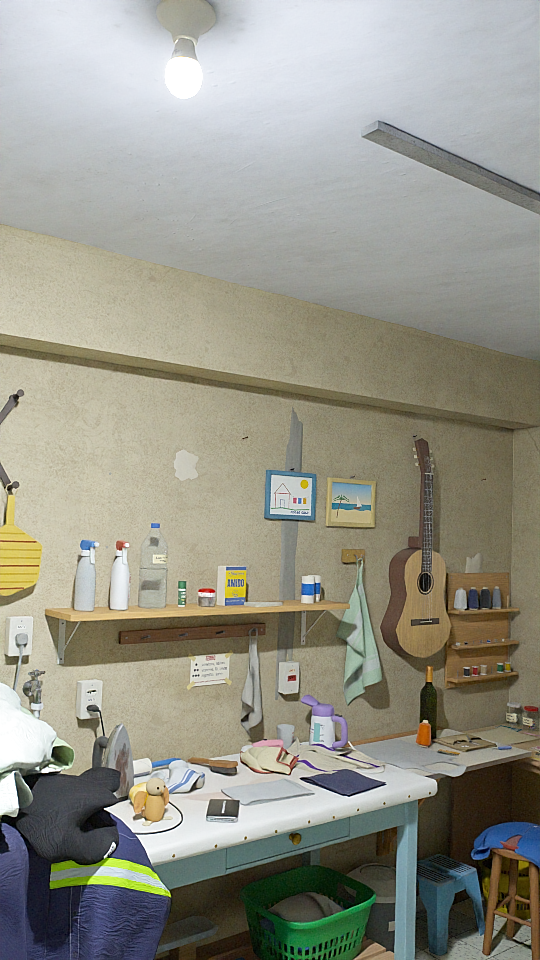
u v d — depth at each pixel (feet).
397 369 11.372
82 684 8.826
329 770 9.490
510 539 13.687
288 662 10.639
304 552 10.958
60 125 5.922
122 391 9.369
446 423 12.779
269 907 10.431
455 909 12.167
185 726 9.756
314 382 10.439
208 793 8.550
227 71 5.154
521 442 13.686
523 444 13.652
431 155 6.049
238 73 5.173
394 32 4.681
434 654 12.466
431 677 11.664
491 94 5.315
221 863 7.725
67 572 8.905
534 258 8.442
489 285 9.389
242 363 9.750
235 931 10.109
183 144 6.159
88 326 8.548
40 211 7.596
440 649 12.551
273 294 10.015
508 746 11.242
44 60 5.100
